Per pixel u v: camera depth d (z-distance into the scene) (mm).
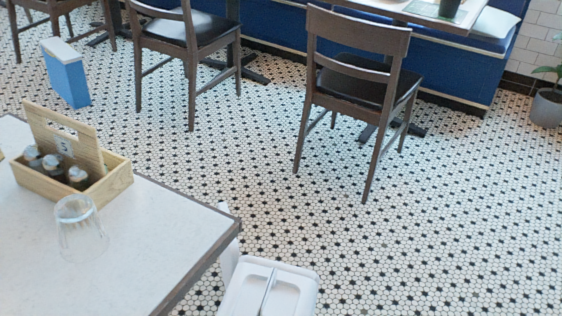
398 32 1606
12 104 2529
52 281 778
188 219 911
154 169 2170
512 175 2294
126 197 949
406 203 2087
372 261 1809
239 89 2707
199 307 1601
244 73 2895
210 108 2619
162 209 928
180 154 2271
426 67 2653
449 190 2176
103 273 798
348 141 2444
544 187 2234
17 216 890
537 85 2891
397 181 2206
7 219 882
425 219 2013
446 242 1912
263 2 2970
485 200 2134
